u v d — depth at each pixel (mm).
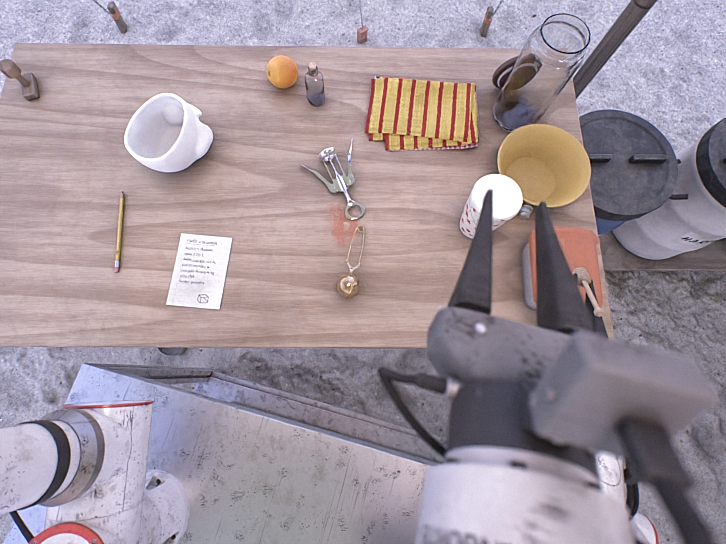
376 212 798
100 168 818
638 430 108
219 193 806
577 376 110
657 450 104
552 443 149
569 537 123
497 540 126
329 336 734
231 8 1904
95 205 796
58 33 1857
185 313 742
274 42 1855
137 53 892
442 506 145
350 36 1868
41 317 738
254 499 686
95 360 1476
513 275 767
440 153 834
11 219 787
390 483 695
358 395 1453
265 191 808
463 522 135
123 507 522
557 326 206
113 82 872
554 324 209
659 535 1345
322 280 761
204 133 781
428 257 775
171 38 1856
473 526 132
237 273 763
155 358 1480
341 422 1288
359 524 678
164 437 710
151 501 618
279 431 715
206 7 1904
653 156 1046
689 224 1199
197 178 814
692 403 105
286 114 855
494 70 889
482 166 827
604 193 1042
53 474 437
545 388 127
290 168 822
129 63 885
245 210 797
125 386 732
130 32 1862
